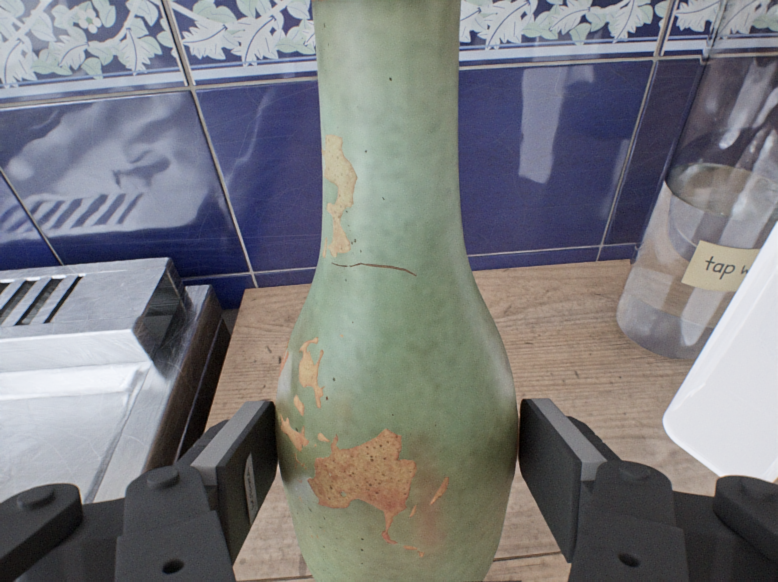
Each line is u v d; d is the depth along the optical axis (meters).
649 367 0.305
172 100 0.283
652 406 0.281
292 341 0.105
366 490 0.094
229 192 0.328
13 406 0.287
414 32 0.066
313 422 0.096
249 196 0.331
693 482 0.244
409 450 0.091
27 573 0.066
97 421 0.277
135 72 0.271
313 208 0.342
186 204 0.332
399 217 0.080
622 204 0.359
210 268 0.371
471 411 0.094
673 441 0.263
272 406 0.119
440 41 0.068
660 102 0.306
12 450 0.263
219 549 0.054
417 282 0.085
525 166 0.331
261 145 0.307
